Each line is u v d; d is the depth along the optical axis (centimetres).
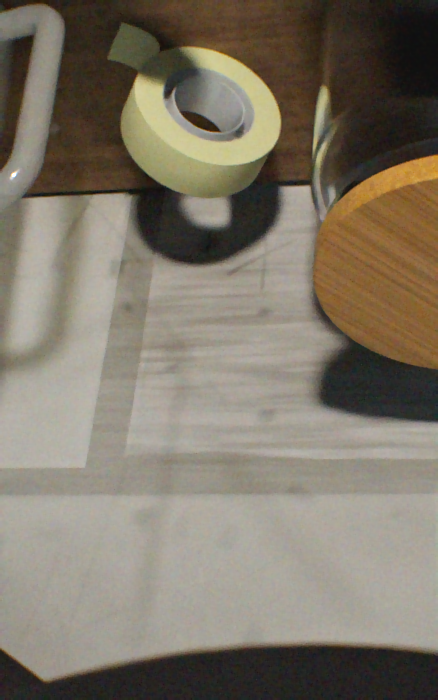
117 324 55.7
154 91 50.2
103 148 57.2
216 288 55.8
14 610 48.9
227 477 50.7
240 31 51.4
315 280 43.0
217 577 48.3
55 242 58.6
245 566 48.3
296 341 53.6
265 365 53.2
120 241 58.1
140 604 48.2
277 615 47.0
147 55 52.4
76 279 57.2
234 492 50.3
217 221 57.9
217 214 58.1
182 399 53.0
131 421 52.8
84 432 52.8
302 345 53.4
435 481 49.1
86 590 48.9
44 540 50.3
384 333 44.8
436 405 50.8
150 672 5.5
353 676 5.3
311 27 50.9
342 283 42.9
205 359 53.9
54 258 58.1
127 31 51.9
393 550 47.7
